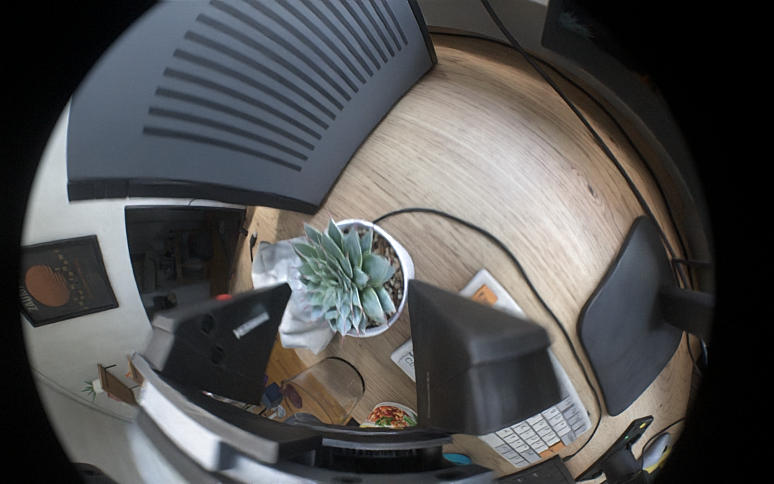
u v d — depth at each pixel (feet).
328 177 0.568
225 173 0.296
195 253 1.834
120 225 0.765
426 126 0.438
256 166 0.350
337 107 0.351
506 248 0.394
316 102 0.303
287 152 0.382
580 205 0.245
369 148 0.549
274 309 0.345
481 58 0.233
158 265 1.342
